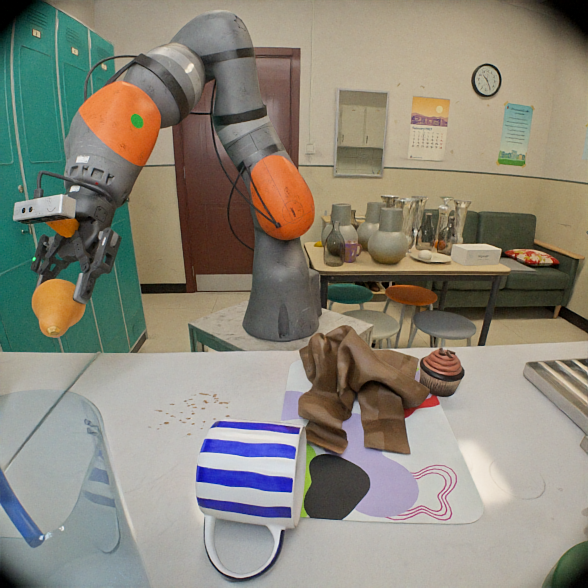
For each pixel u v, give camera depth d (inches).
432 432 16.72
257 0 95.20
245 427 12.08
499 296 105.76
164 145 109.79
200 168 113.33
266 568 10.12
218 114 31.01
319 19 98.32
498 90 107.28
